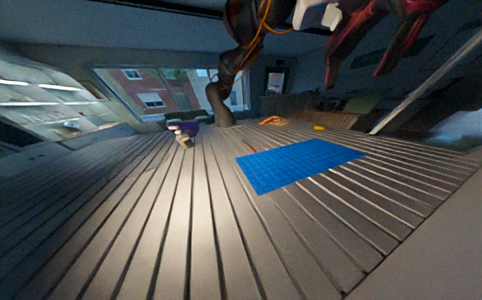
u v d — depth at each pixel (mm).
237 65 560
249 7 325
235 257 163
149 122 3019
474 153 326
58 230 221
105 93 2311
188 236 195
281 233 187
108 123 2365
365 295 115
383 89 959
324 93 3014
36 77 1694
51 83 1749
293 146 485
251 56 534
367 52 2065
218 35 1837
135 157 516
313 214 212
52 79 1884
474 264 95
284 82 3710
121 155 553
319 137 566
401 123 1824
